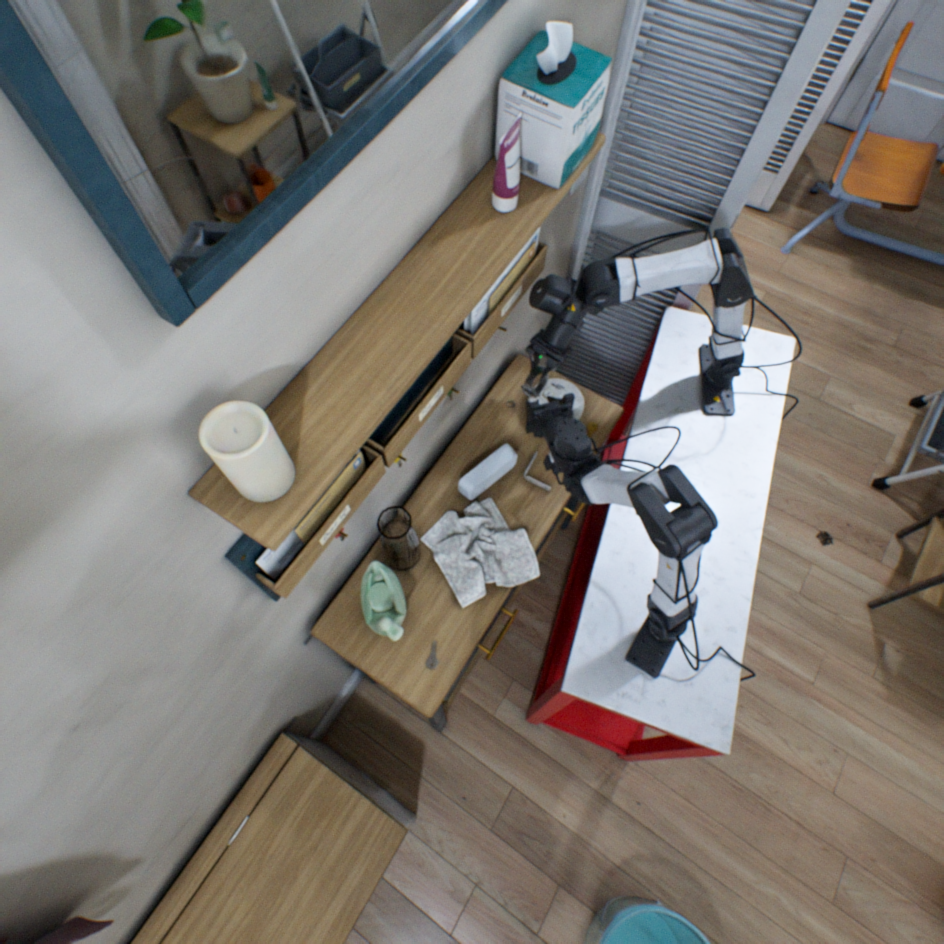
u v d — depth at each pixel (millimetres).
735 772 1977
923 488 2382
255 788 1520
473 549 1375
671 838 1902
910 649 2141
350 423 793
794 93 1241
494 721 2022
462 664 1323
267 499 741
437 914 1819
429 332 854
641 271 1208
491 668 2088
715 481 1478
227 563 926
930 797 1965
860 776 1982
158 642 879
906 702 2073
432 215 923
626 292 1227
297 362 812
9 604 615
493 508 1462
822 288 2769
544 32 916
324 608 1412
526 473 1500
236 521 737
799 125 2643
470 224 936
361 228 785
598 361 2145
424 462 1496
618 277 1226
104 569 702
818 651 2131
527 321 1644
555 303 1254
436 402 1187
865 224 2919
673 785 1958
